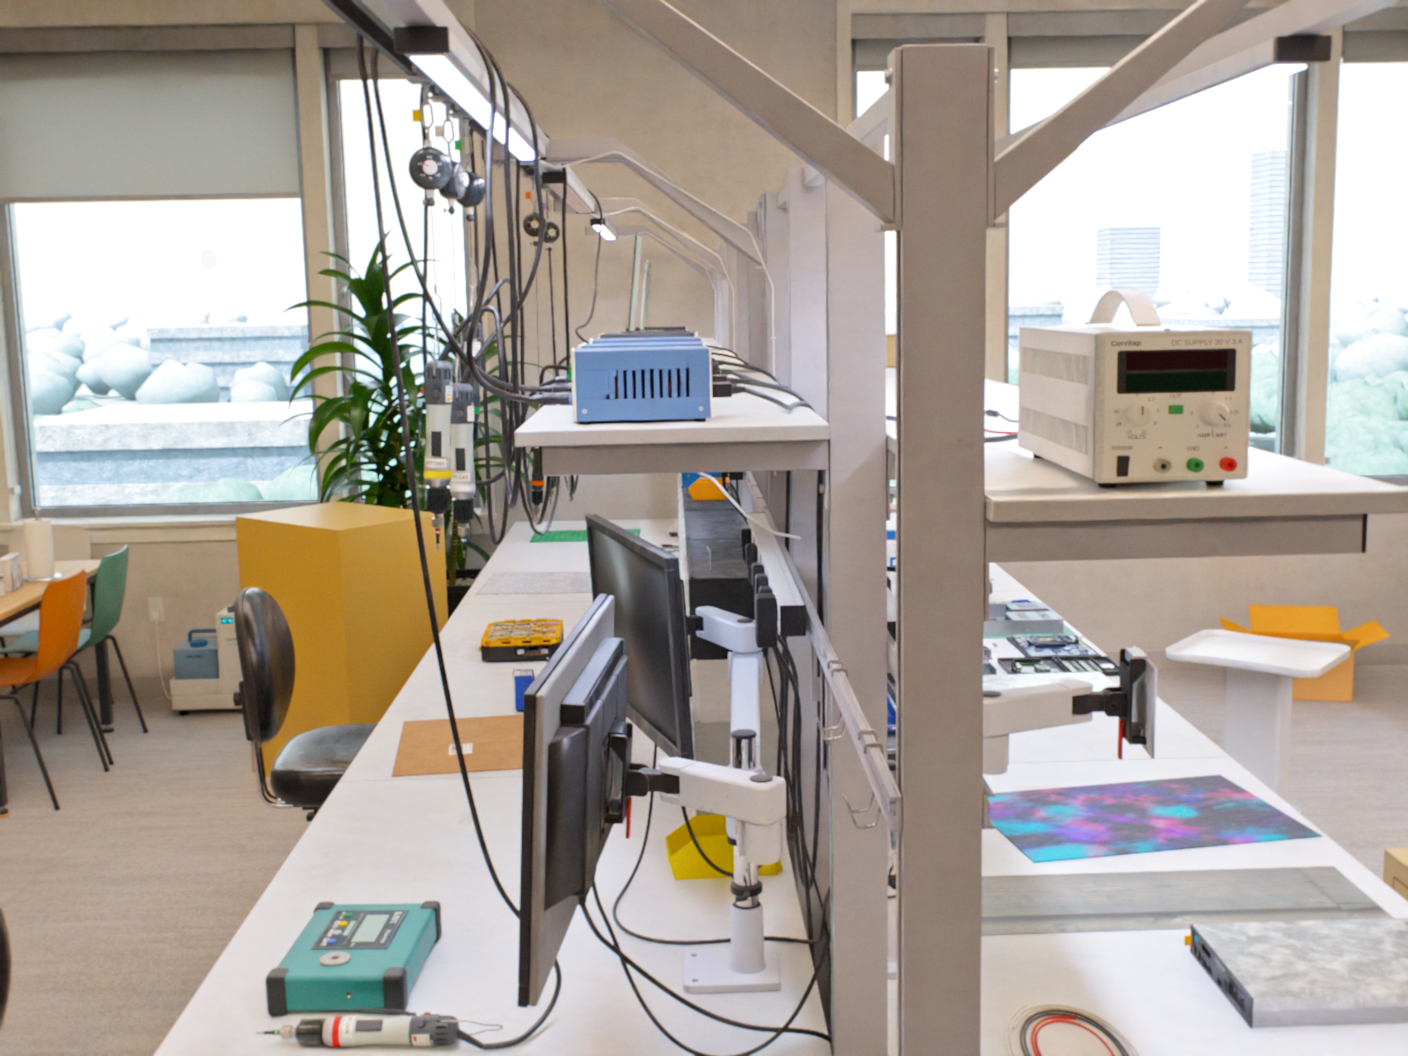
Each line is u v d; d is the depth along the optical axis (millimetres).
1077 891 2498
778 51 6754
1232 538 1283
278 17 6657
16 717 6801
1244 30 1584
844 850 1922
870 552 1866
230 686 6736
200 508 7155
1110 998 2122
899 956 1362
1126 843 2703
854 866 1926
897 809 1314
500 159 2917
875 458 1849
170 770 5980
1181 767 3134
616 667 1948
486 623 4663
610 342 2311
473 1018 2101
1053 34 6804
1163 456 1280
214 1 6640
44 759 6159
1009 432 1807
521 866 1616
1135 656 1900
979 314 1247
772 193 2938
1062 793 2978
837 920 1936
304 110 6779
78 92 6807
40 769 6026
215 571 7031
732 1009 2112
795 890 2529
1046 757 3219
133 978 4134
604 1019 2091
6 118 6815
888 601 2108
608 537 2645
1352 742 6035
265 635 3911
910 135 1225
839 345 1827
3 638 6904
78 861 5016
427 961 2285
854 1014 1955
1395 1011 2032
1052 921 2381
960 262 1241
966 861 1317
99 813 5488
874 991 1951
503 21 6703
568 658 1746
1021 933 2339
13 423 7065
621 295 6894
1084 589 7156
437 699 3786
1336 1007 2027
